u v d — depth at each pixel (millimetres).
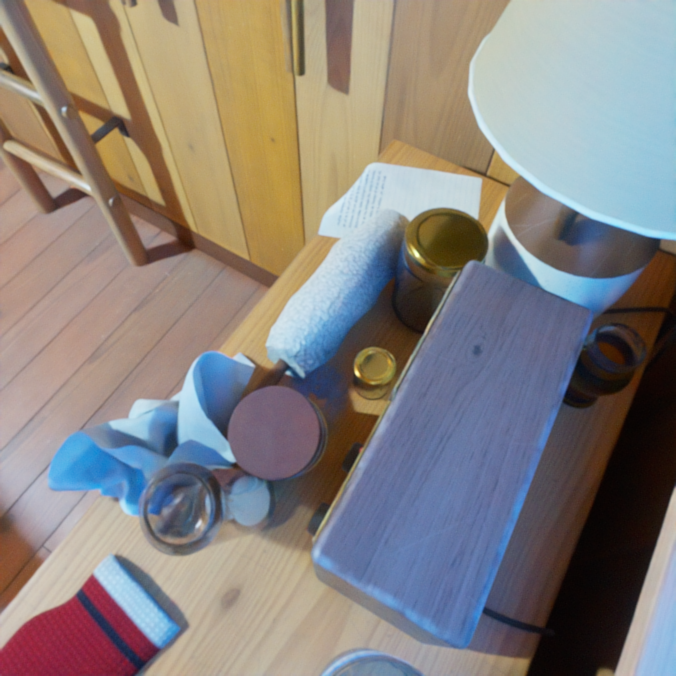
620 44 321
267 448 482
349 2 771
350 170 1045
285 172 1164
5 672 474
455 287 480
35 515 1342
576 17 338
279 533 539
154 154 1418
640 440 736
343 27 808
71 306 1637
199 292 1660
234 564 525
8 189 1869
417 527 379
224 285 1673
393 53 795
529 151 391
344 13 789
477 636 495
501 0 657
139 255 1664
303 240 1338
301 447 479
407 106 855
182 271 1699
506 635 495
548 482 562
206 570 522
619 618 534
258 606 507
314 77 914
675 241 777
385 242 625
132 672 477
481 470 398
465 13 693
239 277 1687
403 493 390
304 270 694
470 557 369
